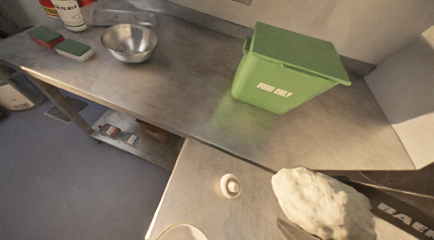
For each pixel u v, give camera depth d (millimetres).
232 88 547
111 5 822
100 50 596
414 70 592
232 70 652
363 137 534
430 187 66
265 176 388
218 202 338
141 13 824
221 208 332
